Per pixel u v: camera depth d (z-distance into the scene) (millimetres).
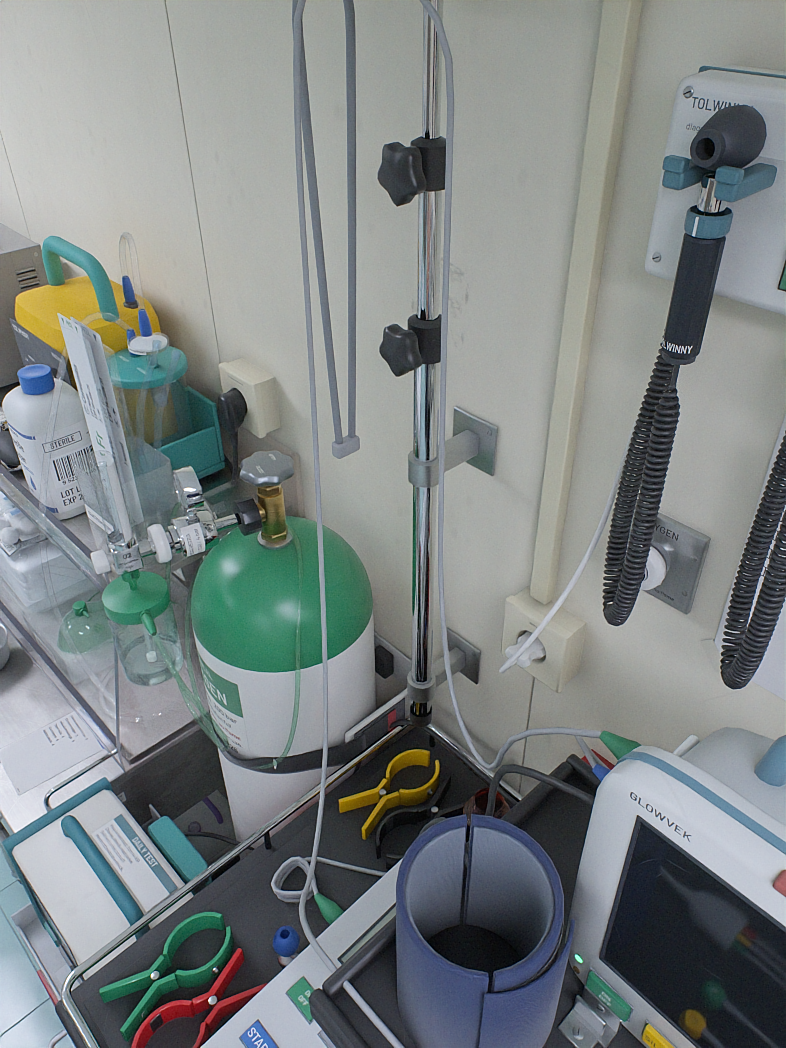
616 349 707
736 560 708
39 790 1304
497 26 664
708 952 474
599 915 542
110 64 1109
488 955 627
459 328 835
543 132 673
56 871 1122
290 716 1039
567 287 698
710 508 705
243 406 1147
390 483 1039
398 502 1044
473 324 818
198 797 1501
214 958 903
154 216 1194
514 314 774
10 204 1573
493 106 697
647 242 646
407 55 741
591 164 635
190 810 1735
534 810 716
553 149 672
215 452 1259
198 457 1241
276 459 958
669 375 635
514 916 602
